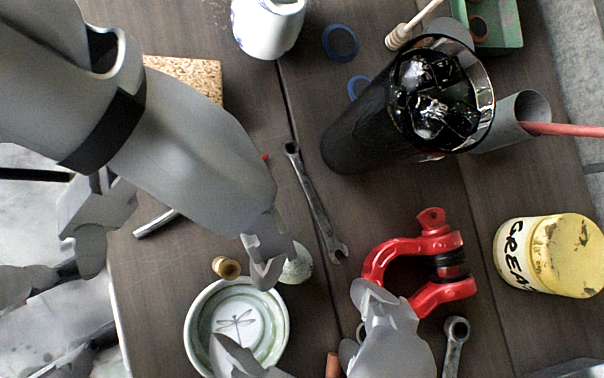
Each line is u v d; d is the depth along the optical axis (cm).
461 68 24.9
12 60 9.4
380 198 37.7
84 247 17.7
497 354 39.5
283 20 29.8
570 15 46.5
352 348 27.3
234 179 14.6
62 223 16.6
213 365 21.1
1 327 97.8
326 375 32.9
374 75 39.4
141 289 30.3
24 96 9.9
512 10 44.1
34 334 99.7
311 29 37.8
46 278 79.2
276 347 31.0
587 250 36.6
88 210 16.1
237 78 34.9
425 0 42.7
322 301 34.6
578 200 45.6
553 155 45.4
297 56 37.0
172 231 31.5
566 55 47.6
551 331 41.9
